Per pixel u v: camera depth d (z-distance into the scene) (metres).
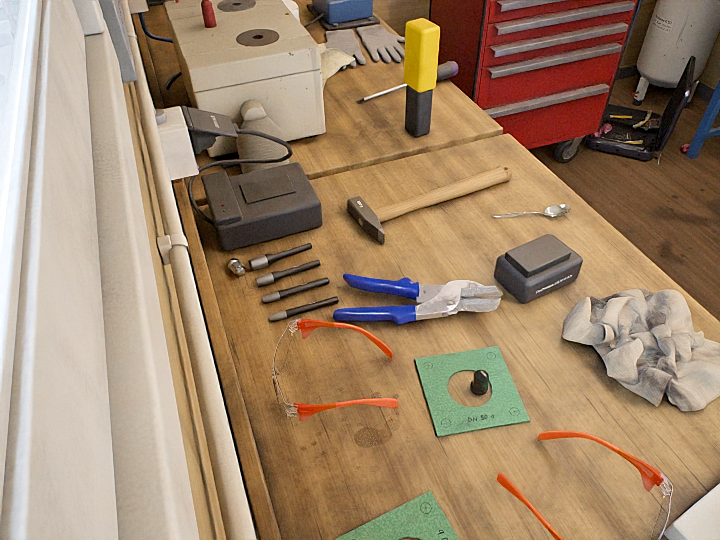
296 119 1.151
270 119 1.086
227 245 0.937
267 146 1.063
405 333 0.817
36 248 0.151
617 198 2.462
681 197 2.457
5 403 0.113
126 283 0.223
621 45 2.226
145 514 0.157
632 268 0.902
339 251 0.948
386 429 0.706
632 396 0.732
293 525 0.624
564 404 0.726
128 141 0.341
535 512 0.577
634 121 2.842
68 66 0.288
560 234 0.966
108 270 0.229
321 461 0.678
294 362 0.784
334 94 1.352
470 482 0.655
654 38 2.815
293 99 1.119
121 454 0.170
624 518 0.621
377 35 1.574
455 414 0.715
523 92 2.242
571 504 0.634
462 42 2.133
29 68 0.221
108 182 0.273
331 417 0.721
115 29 0.580
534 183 1.073
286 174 1.003
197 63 1.025
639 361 0.762
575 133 2.502
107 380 0.184
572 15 2.047
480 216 1.006
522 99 2.264
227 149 1.138
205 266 0.842
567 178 2.578
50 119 0.210
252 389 0.754
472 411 0.718
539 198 1.039
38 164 0.180
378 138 1.203
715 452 0.674
